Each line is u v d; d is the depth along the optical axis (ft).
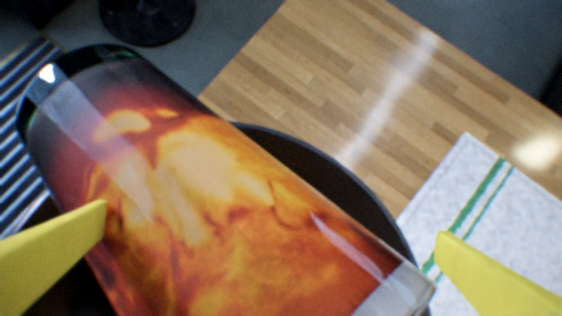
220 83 2.129
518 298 0.316
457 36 5.761
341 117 2.139
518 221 2.050
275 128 2.085
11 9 5.109
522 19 5.963
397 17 2.362
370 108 2.171
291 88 2.161
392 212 2.014
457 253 0.419
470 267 0.391
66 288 1.397
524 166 2.159
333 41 2.272
